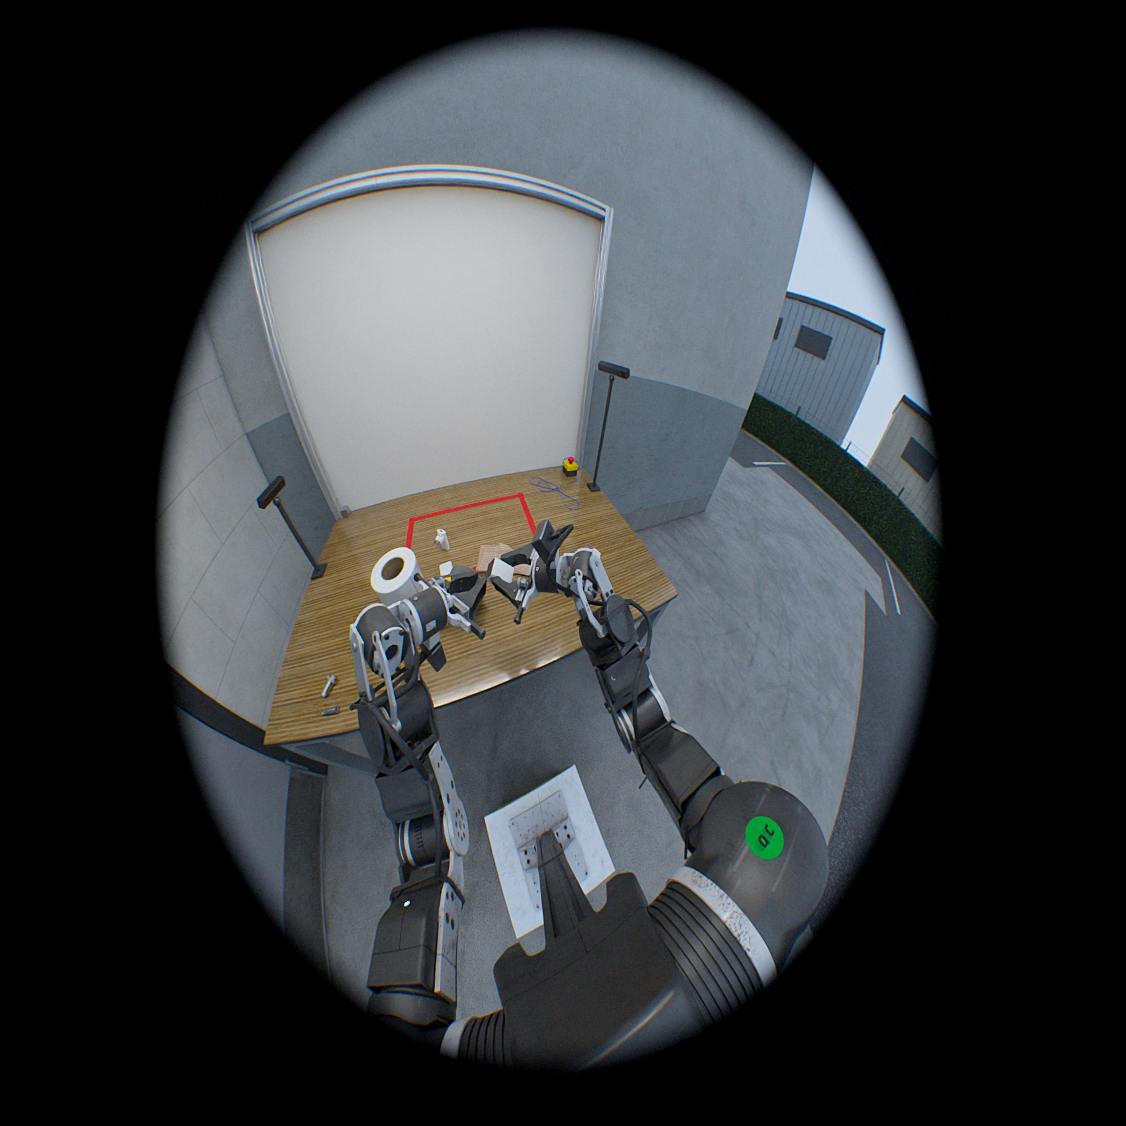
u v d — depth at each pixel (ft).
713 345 4.315
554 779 2.084
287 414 2.033
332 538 2.488
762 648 4.805
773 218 2.398
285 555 2.614
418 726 0.699
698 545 7.459
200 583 0.972
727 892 0.229
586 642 1.133
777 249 2.915
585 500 3.484
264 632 1.944
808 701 3.691
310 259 1.100
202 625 0.938
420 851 0.533
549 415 3.519
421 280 1.829
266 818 1.089
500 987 0.211
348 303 1.576
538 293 2.411
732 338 4.339
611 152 1.722
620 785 3.136
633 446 5.319
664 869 2.275
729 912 0.191
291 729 1.076
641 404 4.672
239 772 0.968
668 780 0.576
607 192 2.093
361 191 0.997
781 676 4.238
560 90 1.096
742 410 6.211
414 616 0.805
